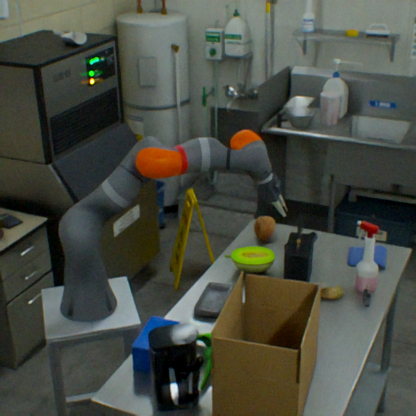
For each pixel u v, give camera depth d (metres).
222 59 5.060
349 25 4.632
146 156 2.569
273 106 4.775
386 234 4.590
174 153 2.592
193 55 5.241
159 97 4.928
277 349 1.890
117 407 2.144
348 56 4.721
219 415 2.062
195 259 4.765
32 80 3.483
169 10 5.026
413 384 3.544
